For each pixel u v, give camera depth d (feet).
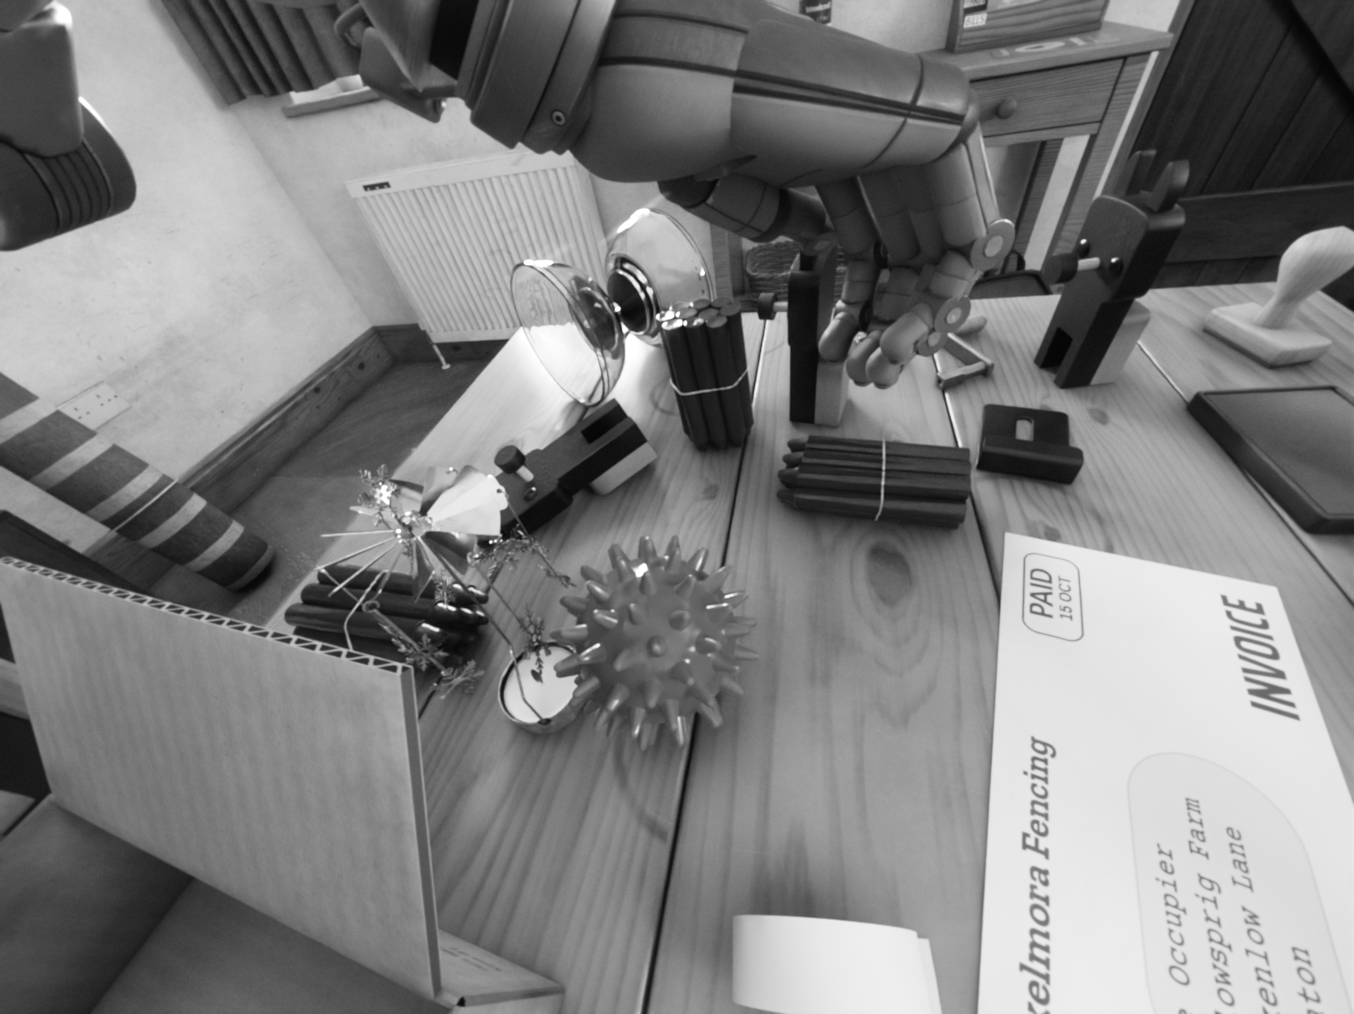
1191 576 0.775
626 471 1.104
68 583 0.436
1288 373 1.054
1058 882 0.550
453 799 0.718
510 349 1.736
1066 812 0.592
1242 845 0.548
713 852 0.625
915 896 0.566
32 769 1.908
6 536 3.495
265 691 0.366
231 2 4.487
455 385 6.859
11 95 0.947
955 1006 0.502
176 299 5.057
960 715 0.690
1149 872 0.545
